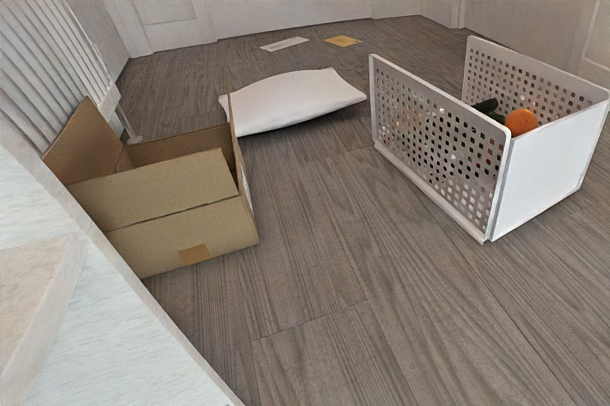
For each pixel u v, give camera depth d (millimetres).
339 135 975
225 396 365
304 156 895
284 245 664
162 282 587
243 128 881
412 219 724
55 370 248
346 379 472
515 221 696
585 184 819
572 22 1243
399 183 814
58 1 673
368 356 500
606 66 1111
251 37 1747
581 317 547
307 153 906
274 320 540
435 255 651
